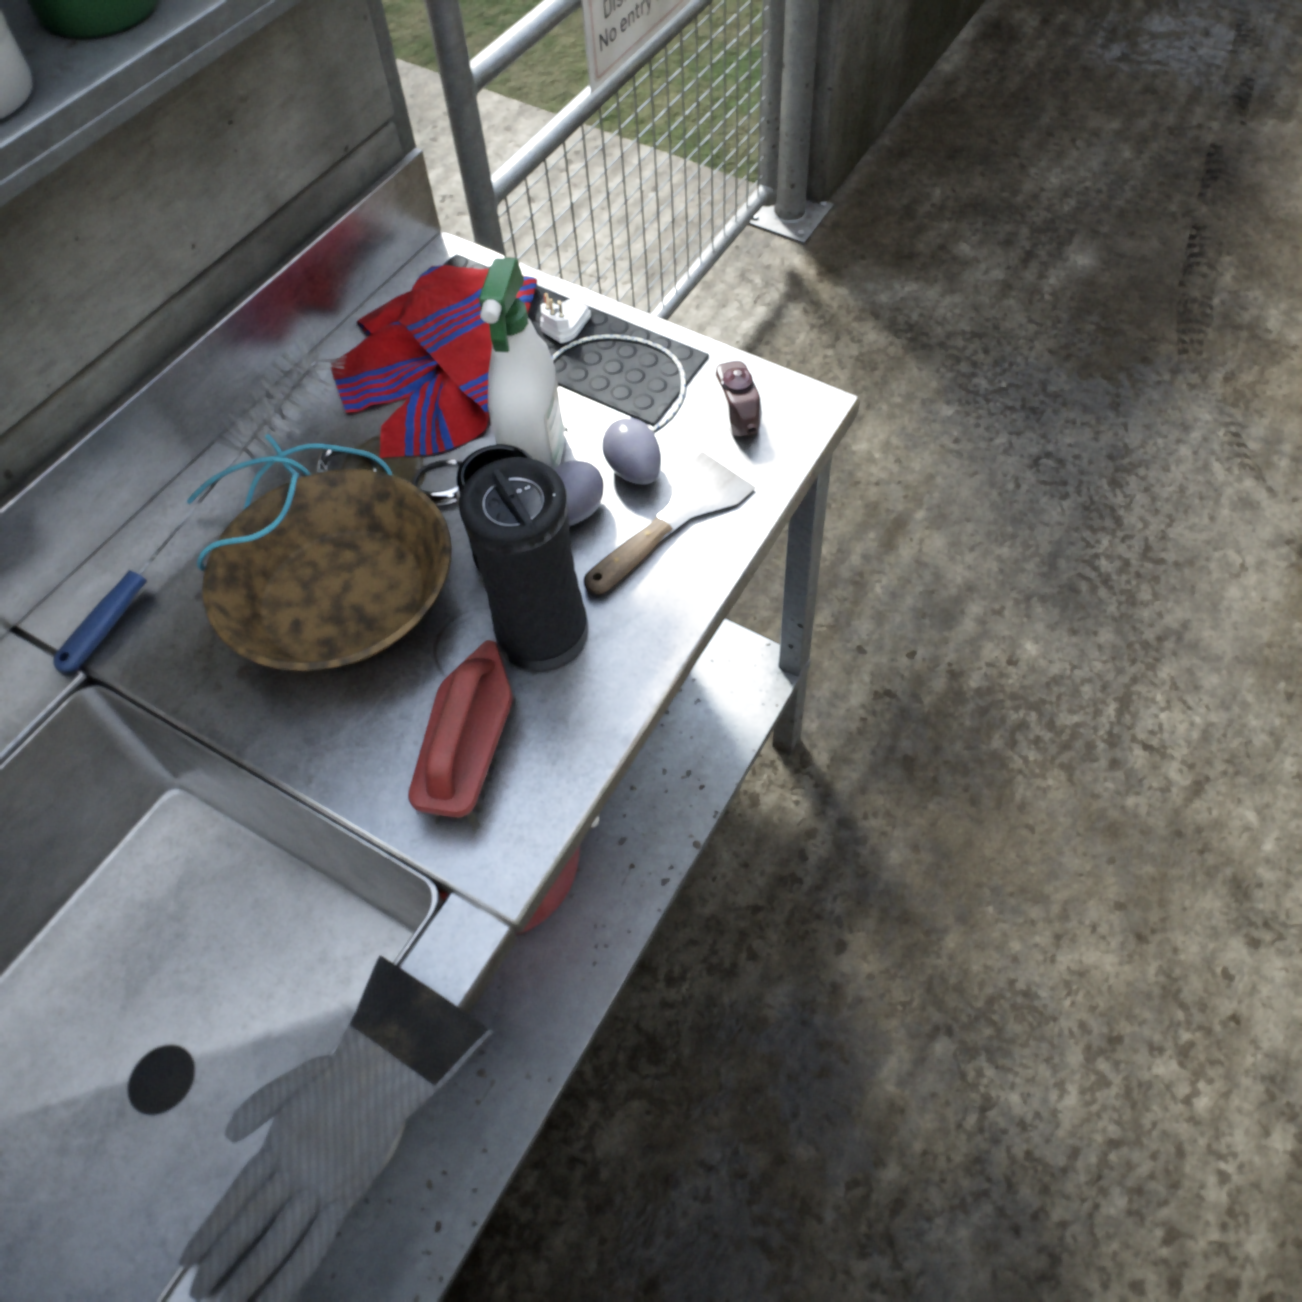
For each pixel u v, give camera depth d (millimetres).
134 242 1114
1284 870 1868
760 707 1742
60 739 1108
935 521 2281
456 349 1344
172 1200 1045
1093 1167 1612
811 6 2392
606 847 1610
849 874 1857
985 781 1955
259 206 1236
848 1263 1542
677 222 2817
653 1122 1641
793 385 1347
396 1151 1384
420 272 1457
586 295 1435
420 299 1386
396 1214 1345
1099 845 1890
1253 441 2414
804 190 2760
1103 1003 1743
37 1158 1064
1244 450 2399
